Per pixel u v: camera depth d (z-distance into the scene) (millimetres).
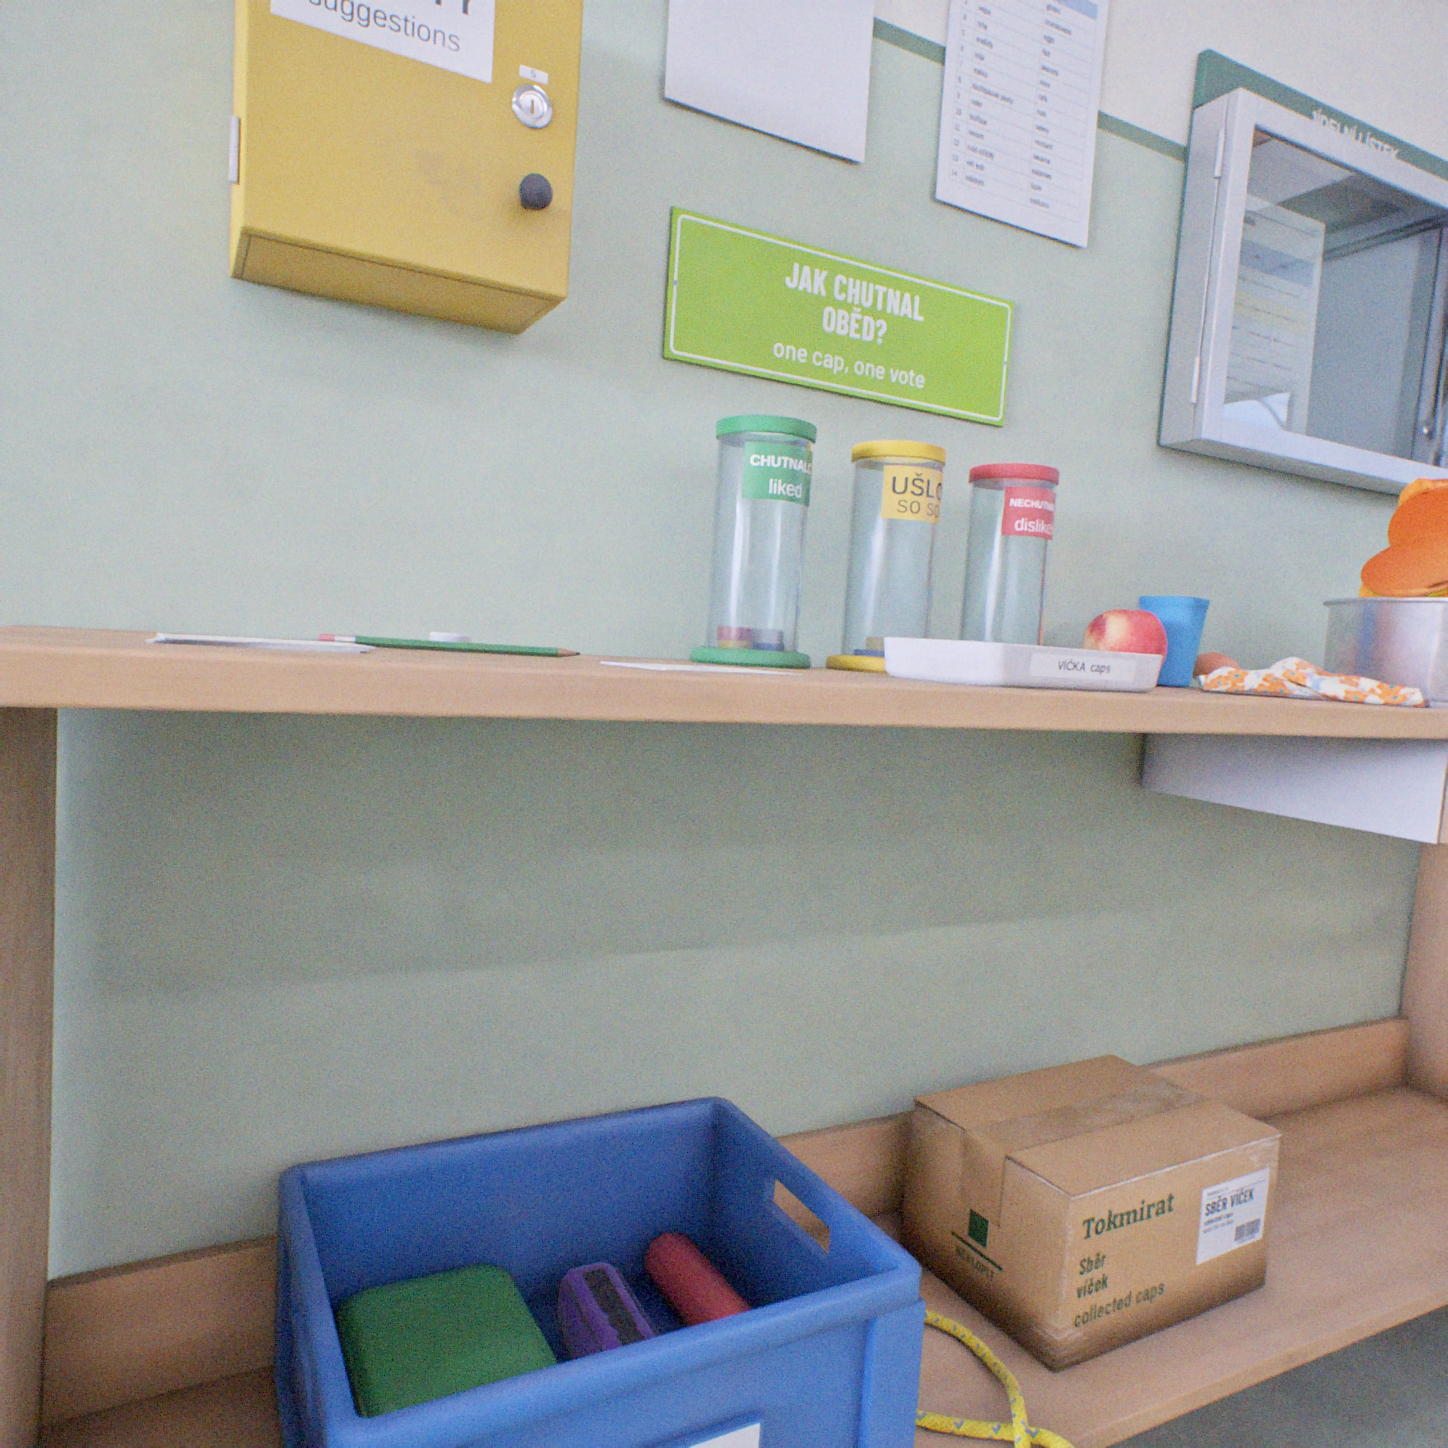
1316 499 1339
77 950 741
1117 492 1172
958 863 1119
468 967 878
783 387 960
